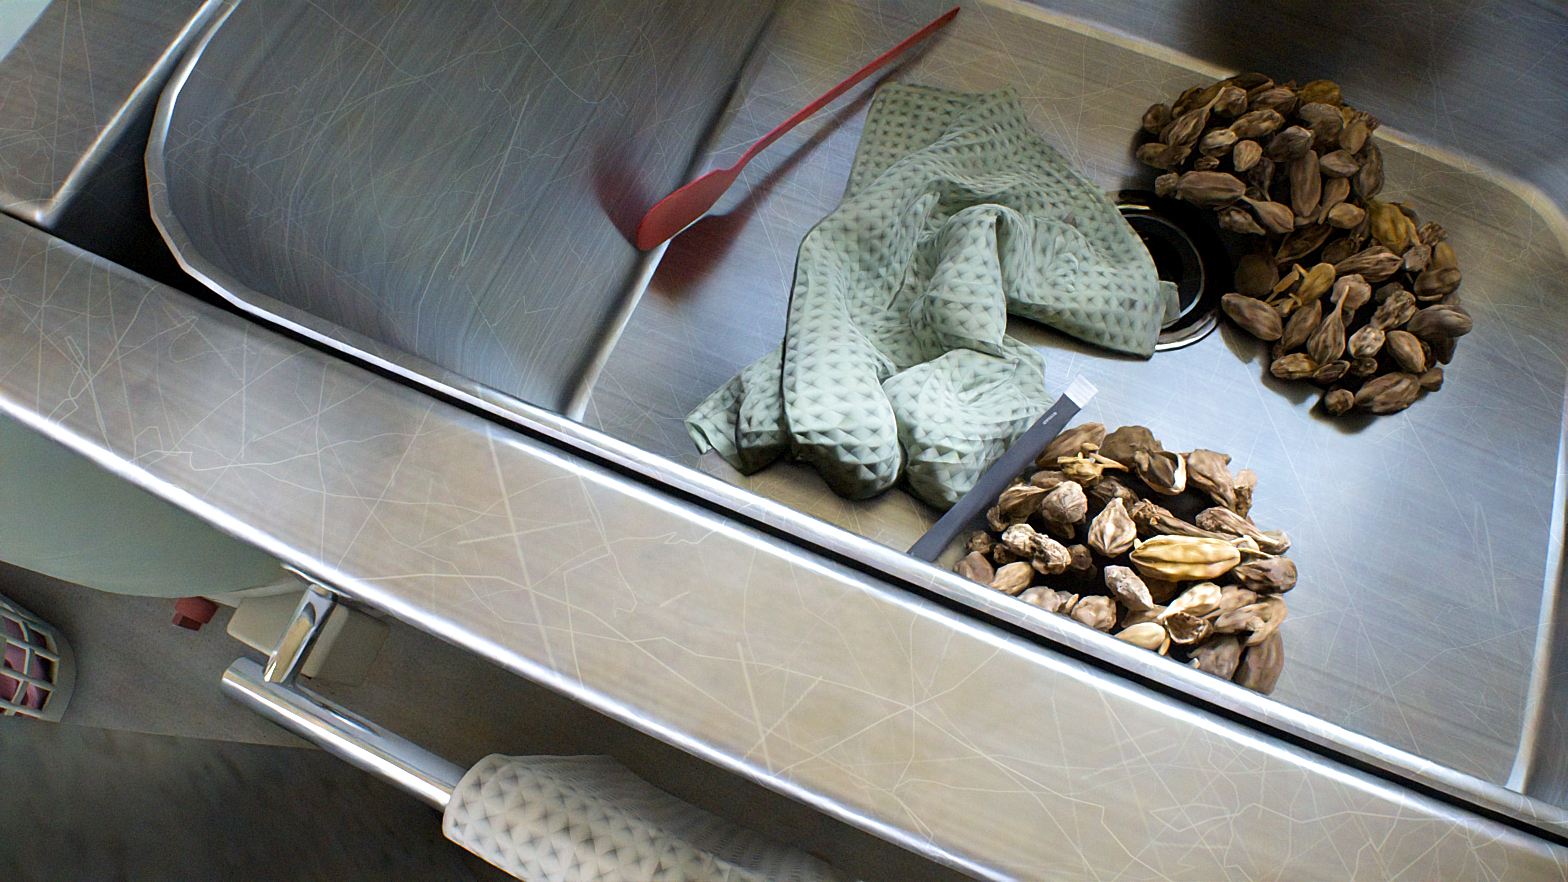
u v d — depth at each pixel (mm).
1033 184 421
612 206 376
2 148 176
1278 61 435
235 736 997
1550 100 386
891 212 392
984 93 449
